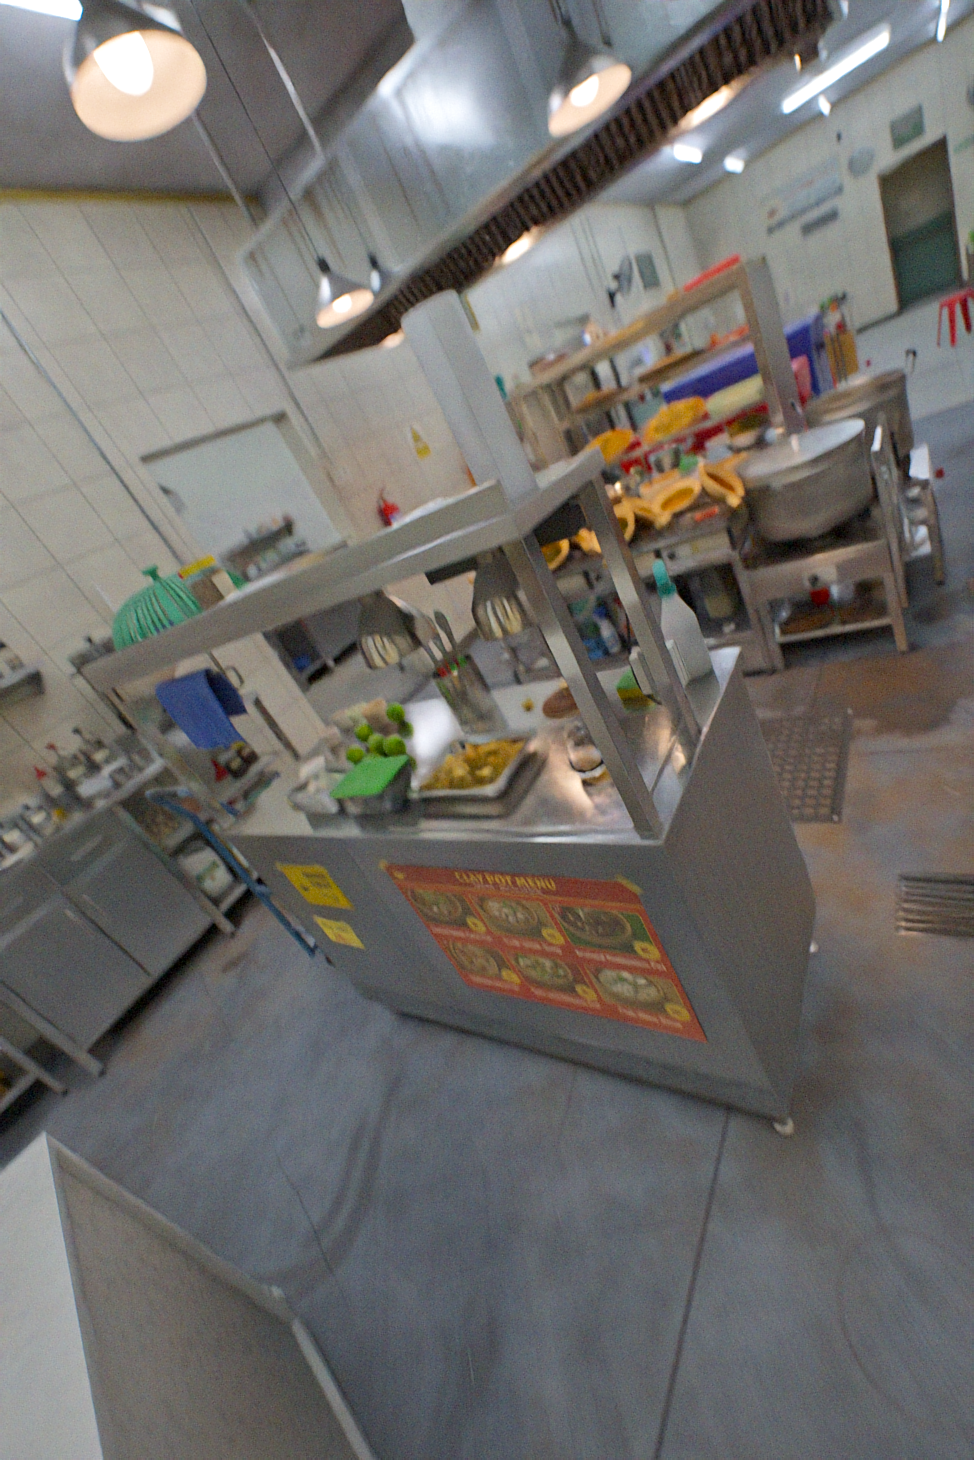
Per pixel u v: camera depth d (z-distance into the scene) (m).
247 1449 0.829
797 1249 1.074
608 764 0.812
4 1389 0.688
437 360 0.669
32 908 2.265
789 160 10.221
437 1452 1.058
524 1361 1.109
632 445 4.427
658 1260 1.146
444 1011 1.650
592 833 0.920
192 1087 2.102
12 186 2.878
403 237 2.136
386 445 4.651
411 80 1.860
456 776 1.178
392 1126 1.633
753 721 1.254
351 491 4.332
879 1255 1.023
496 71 1.755
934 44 8.851
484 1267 1.262
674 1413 0.975
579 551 3.099
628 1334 1.078
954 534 3.042
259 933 2.758
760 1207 1.146
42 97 2.507
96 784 2.697
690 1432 0.951
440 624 1.455
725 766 1.094
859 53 7.513
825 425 2.625
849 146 9.818
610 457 3.261
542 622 0.722
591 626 3.373
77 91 1.021
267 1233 1.534
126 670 1.300
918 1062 1.230
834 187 10.165
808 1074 1.299
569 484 0.751
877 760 1.978
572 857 0.952
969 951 1.364
